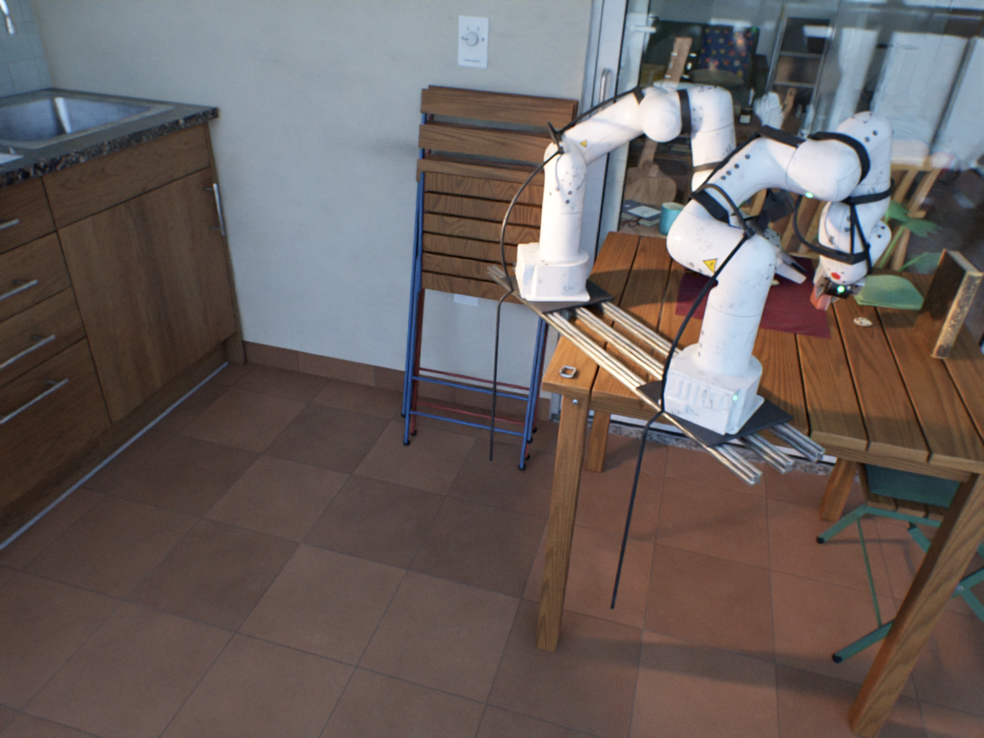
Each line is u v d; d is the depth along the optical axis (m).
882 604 1.828
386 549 1.911
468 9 1.879
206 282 2.360
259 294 2.521
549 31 1.852
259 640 1.652
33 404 1.737
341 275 2.390
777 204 1.371
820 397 1.253
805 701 1.583
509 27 1.873
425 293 2.335
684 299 1.569
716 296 1.063
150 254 2.087
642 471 2.240
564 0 1.808
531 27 1.859
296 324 2.542
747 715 1.548
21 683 1.536
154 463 2.168
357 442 2.300
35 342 1.761
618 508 2.090
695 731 1.511
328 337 2.531
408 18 1.931
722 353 1.088
